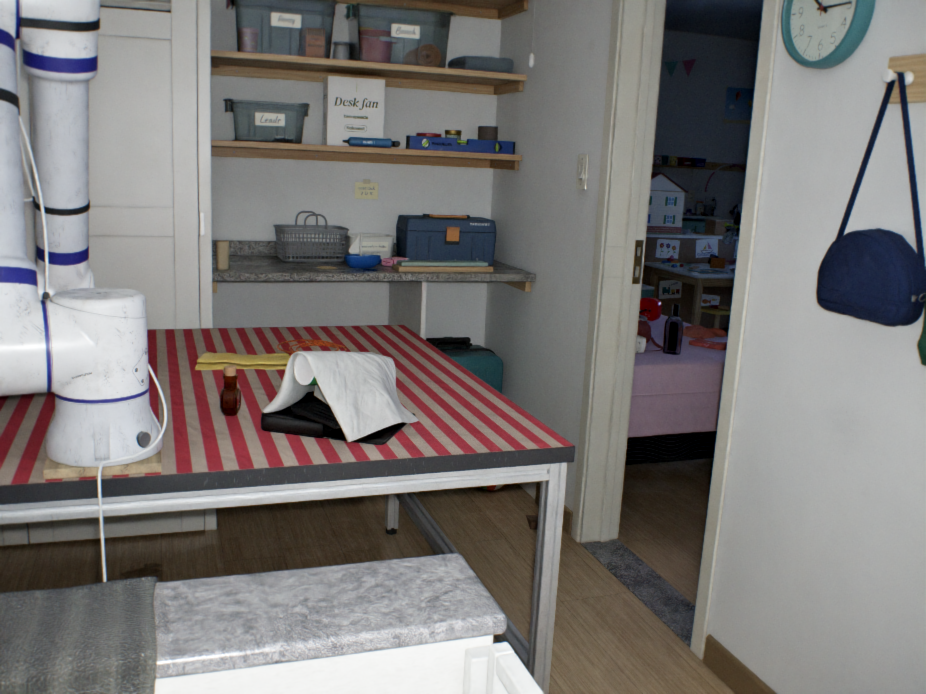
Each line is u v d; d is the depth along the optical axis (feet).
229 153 11.155
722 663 7.409
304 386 5.932
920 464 5.418
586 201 9.710
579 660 7.647
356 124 10.989
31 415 5.834
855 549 5.966
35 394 6.324
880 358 5.717
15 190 4.686
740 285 7.066
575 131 9.918
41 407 6.022
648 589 8.989
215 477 5.013
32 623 2.929
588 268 9.709
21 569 8.702
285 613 3.137
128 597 3.120
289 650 2.944
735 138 29.928
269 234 11.613
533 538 10.129
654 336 12.985
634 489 11.837
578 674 7.432
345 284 12.103
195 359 7.630
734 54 29.198
